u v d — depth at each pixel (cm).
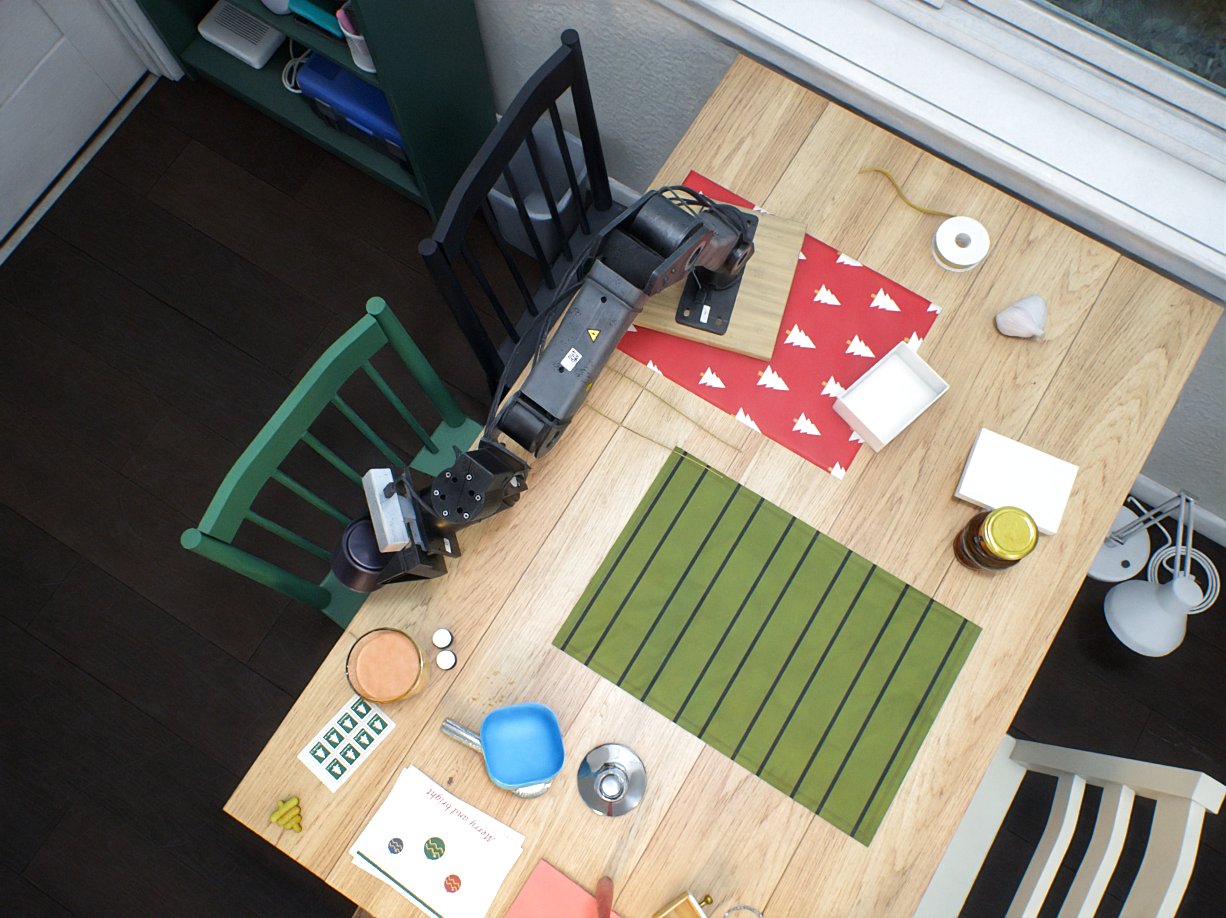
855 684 130.6
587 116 154.9
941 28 147.1
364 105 210.0
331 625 206.9
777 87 152.8
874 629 132.3
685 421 139.6
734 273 133.3
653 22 166.6
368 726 129.3
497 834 125.8
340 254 227.6
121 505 213.2
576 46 140.8
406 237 228.7
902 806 127.0
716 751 128.6
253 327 223.2
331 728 129.2
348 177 232.5
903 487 137.2
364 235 228.8
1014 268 145.3
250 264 227.0
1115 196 142.6
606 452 138.5
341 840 126.0
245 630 206.6
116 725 202.0
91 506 213.1
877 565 134.6
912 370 141.0
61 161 230.2
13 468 215.2
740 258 130.0
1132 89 142.3
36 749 200.9
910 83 147.2
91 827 197.2
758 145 150.3
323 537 211.4
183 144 234.5
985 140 144.8
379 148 220.8
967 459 138.2
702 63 168.7
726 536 135.4
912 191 148.4
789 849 125.7
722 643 131.9
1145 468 203.3
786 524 135.8
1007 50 143.9
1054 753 145.5
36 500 213.5
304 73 211.8
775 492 137.1
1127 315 143.5
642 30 170.1
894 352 140.9
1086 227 149.5
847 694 130.3
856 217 147.4
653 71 178.7
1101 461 138.1
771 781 127.6
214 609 207.7
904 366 141.3
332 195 231.3
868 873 125.0
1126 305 143.9
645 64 178.2
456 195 134.4
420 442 216.6
